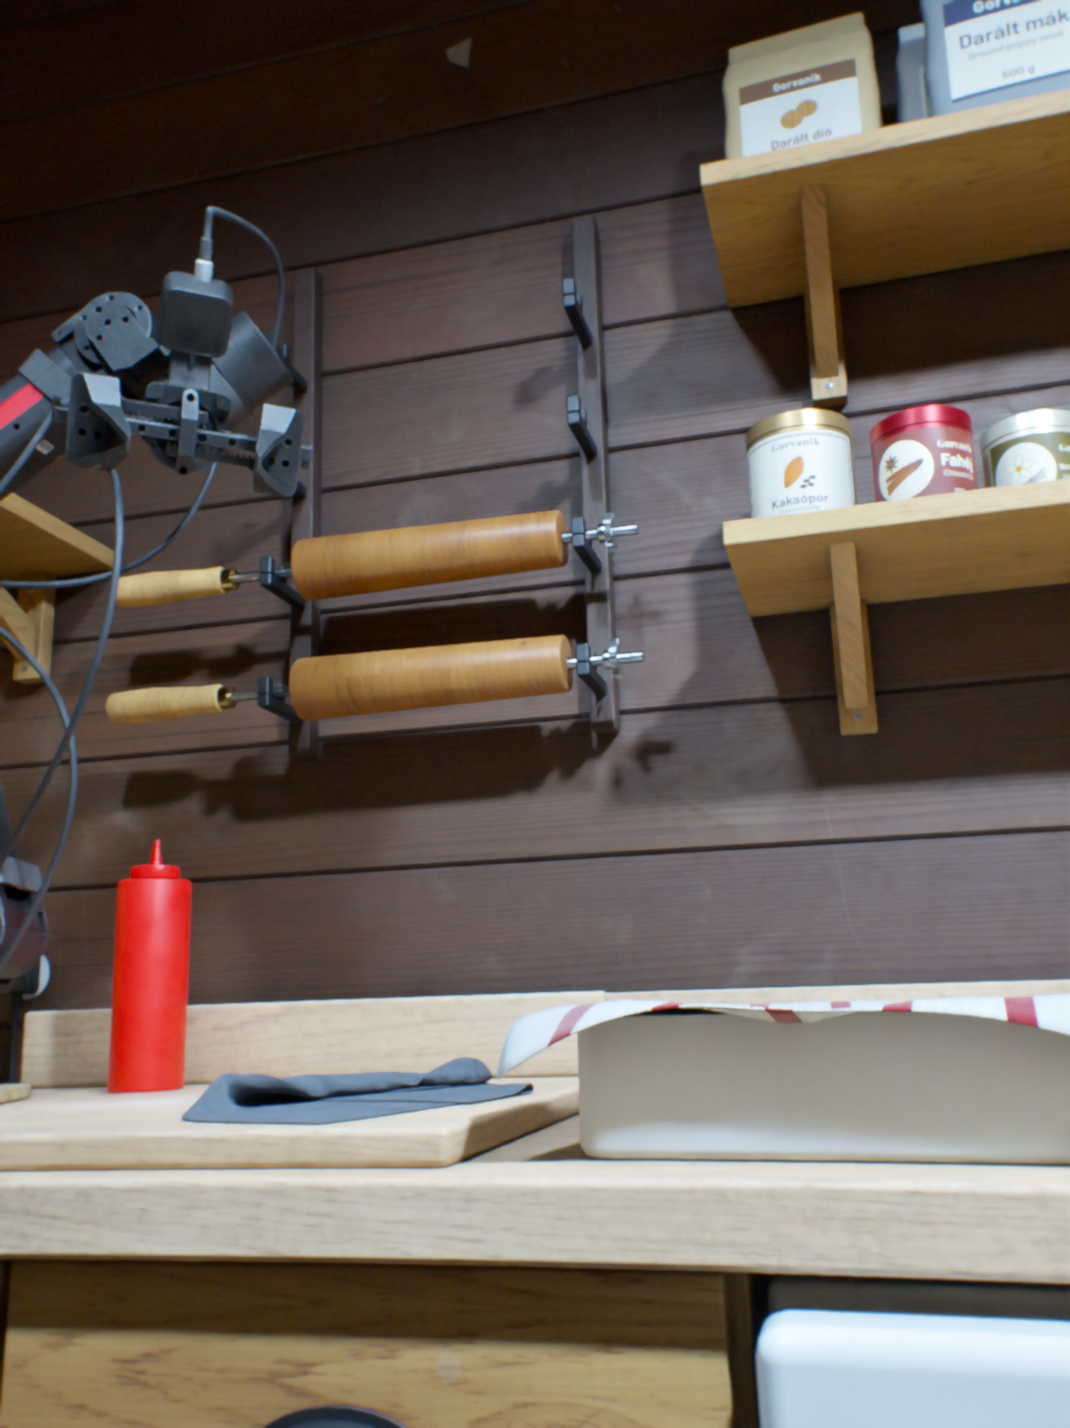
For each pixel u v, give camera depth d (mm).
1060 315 1163
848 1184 499
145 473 1394
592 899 1161
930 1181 494
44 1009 1285
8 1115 752
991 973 1059
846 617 1044
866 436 1187
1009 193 1087
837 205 1094
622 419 1256
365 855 1229
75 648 1369
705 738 1165
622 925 1149
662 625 1200
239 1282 570
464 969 1179
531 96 1365
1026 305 1173
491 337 1316
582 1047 597
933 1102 545
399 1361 544
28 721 1365
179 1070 954
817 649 1156
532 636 1232
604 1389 520
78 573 1384
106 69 1532
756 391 1225
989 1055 542
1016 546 1012
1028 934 1058
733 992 1091
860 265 1183
